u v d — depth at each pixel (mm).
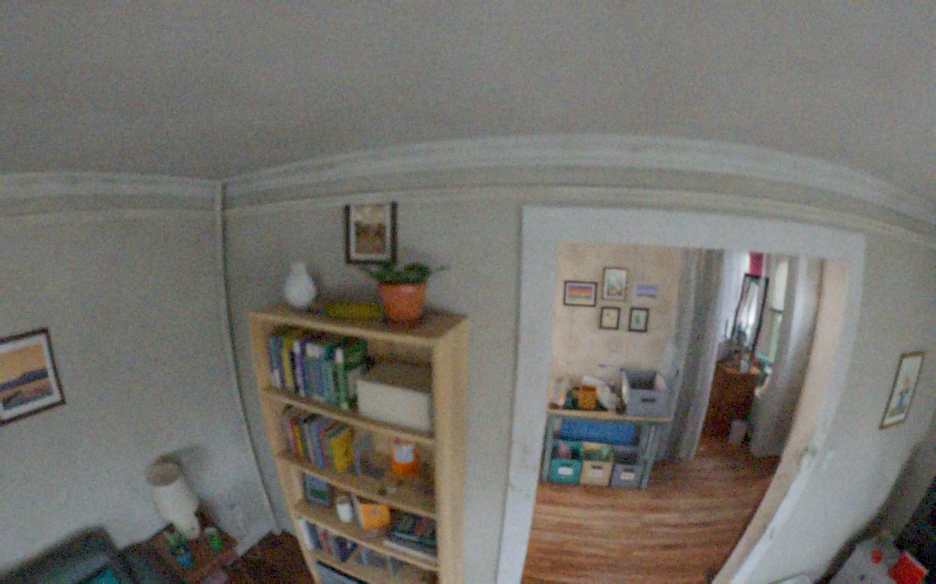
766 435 2307
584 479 2506
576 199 1046
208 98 568
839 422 754
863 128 351
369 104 748
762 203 829
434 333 997
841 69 235
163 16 252
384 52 505
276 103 675
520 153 1080
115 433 949
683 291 2508
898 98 165
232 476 1633
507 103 751
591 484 2488
